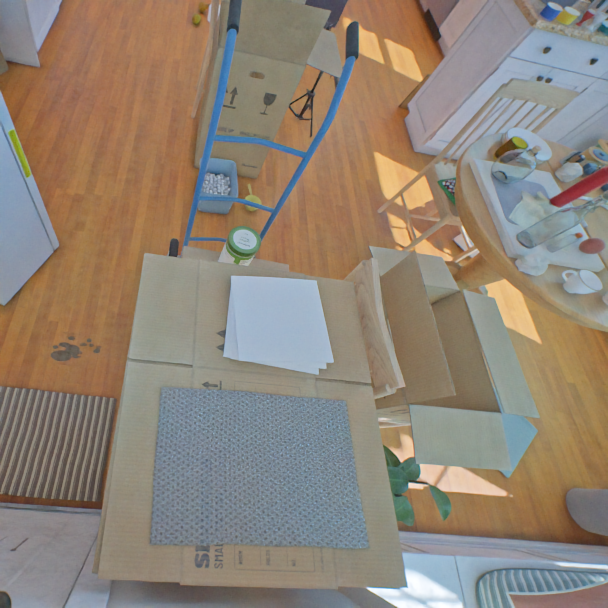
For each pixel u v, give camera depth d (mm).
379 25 3431
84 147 2080
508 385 914
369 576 604
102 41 2582
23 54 2269
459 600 958
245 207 2067
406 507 919
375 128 2645
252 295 788
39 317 1574
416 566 979
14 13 2054
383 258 1057
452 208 1670
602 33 1784
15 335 1521
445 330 1069
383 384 778
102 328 1598
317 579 591
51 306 1606
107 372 1514
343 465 681
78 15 2682
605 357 2003
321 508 641
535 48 1858
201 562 575
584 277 1096
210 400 695
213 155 2050
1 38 2189
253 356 725
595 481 1653
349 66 825
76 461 1339
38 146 2026
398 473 934
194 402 689
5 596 423
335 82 1948
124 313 1649
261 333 750
